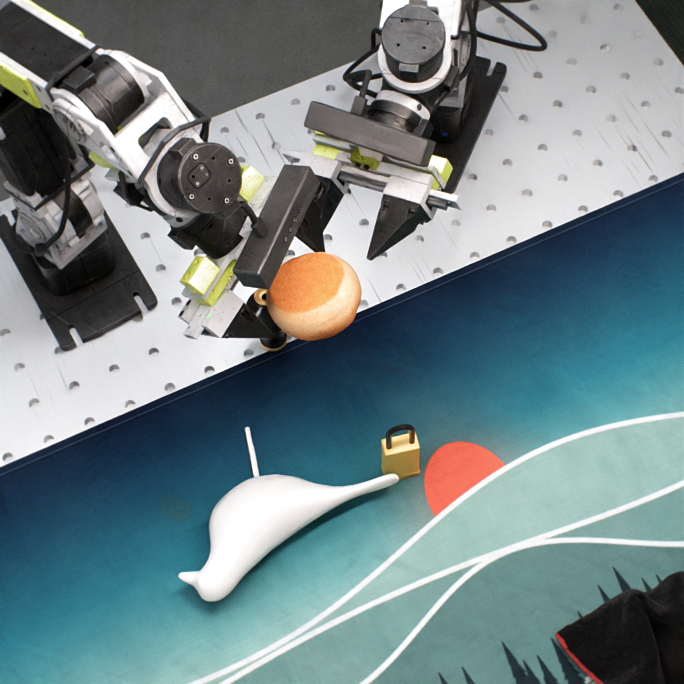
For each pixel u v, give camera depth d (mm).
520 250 1773
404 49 1385
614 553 1588
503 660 1536
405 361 1706
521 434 1658
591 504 1615
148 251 1789
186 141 1244
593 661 1517
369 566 1589
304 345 1720
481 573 1581
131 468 1652
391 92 1458
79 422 1682
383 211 1435
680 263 1757
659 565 1580
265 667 1540
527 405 1674
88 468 1654
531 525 1606
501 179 1823
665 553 1586
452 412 1673
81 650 1555
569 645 1529
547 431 1658
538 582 1575
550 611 1559
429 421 1669
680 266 1755
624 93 1880
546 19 1942
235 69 3036
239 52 3057
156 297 1746
